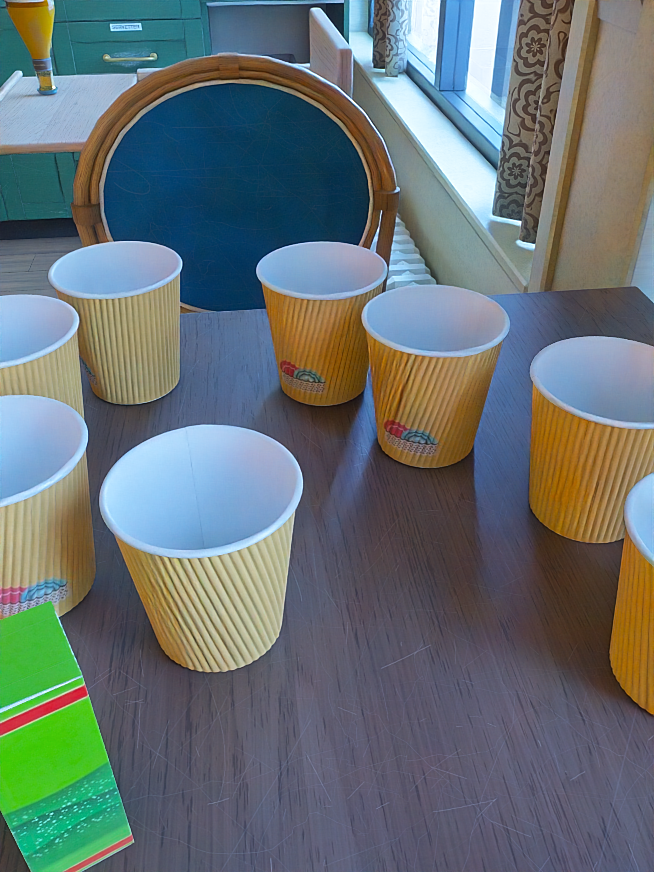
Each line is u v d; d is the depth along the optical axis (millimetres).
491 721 355
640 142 766
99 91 1240
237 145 932
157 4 2280
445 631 396
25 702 239
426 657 383
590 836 313
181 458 384
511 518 464
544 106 1092
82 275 560
